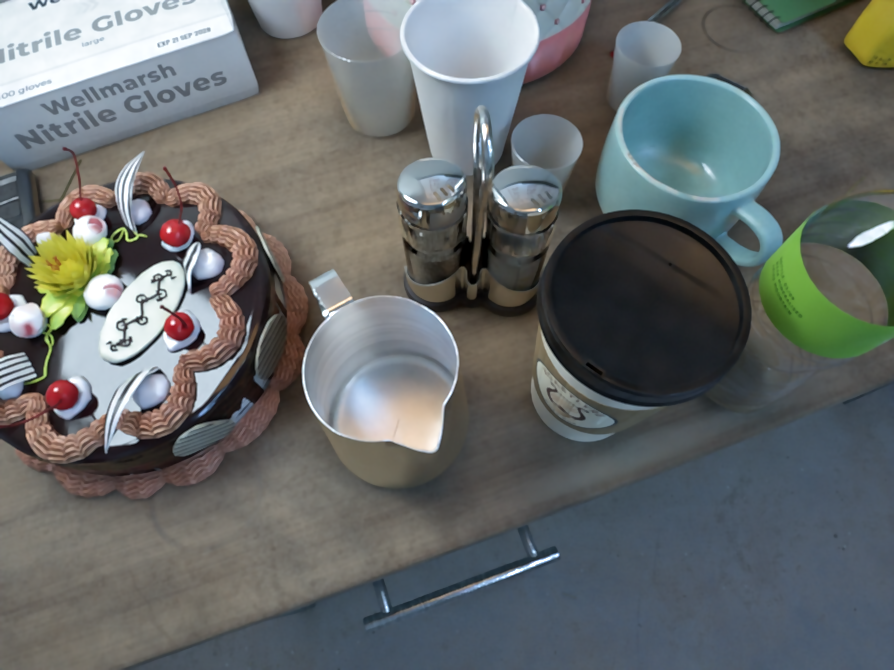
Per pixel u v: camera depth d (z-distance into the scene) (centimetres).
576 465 37.0
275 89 50.1
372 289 42.3
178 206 39.0
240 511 36.4
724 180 43.3
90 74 42.5
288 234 44.3
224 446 37.2
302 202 45.4
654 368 24.3
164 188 39.0
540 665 110.7
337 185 45.9
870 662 109.0
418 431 38.0
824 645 110.5
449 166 31.7
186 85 46.2
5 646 33.5
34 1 46.0
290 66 51.1
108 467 33.6
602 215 27.2
